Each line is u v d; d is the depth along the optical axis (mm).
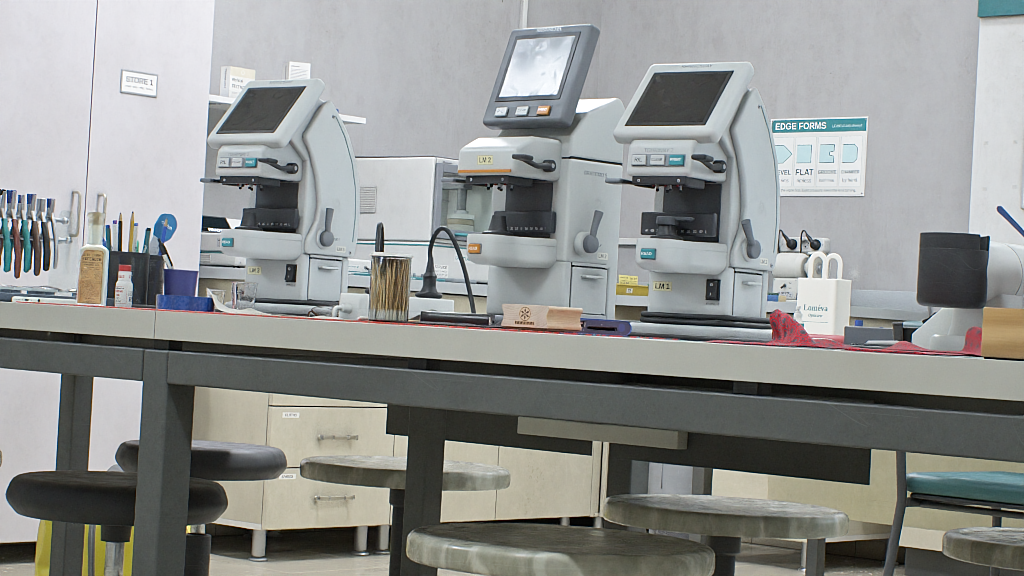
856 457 3157
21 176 6242
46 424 6334
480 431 3652
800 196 8120
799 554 7863
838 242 7998
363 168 7580
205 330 2717
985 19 7603
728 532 3087
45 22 6288
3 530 6234
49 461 6346
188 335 2738
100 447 6482
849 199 7976
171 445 2778
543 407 2344
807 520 3121
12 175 6219
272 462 4118
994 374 1980
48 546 4685
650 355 2246
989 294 2525
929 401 3137
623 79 8717
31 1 6249
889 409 2057
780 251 8168
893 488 5716
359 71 7805
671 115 2797
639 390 2258
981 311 2544
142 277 3781
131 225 3765
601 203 3006
